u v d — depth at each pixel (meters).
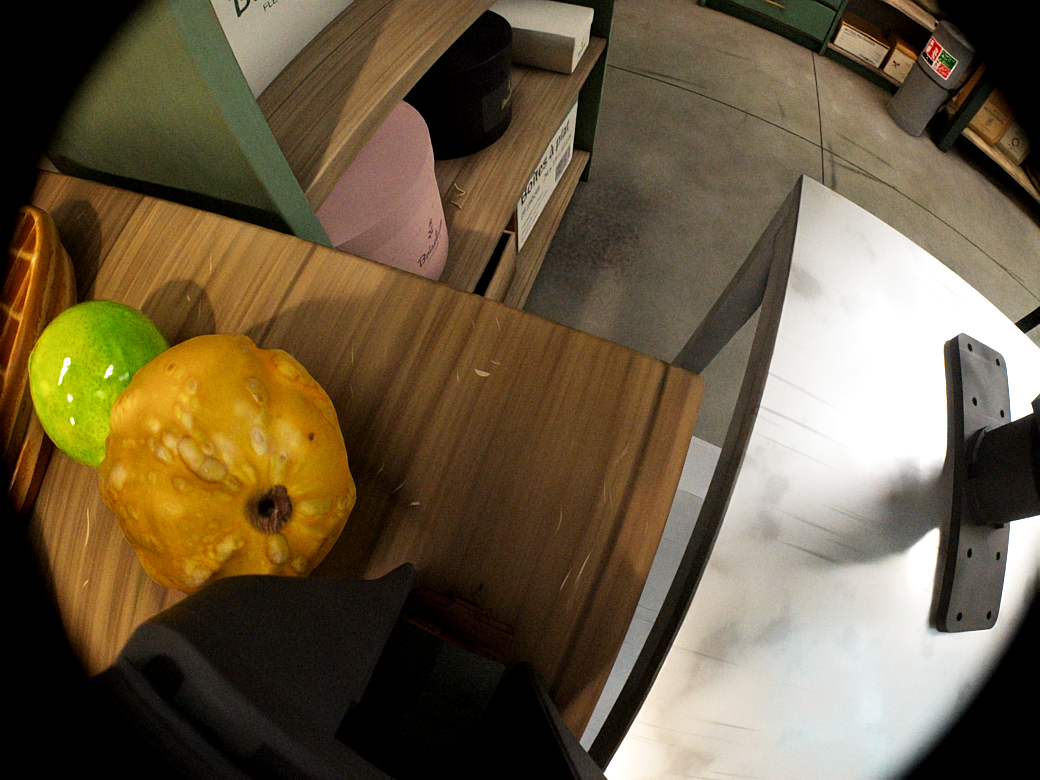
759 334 0.280
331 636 0.052
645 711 0.181
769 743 0.171
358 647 0.055
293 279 0.154
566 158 1.104
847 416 0.230
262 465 0.080
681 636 0.194
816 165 1.370
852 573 0.201
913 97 1.364
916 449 0.223
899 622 0.189
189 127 0.163
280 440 0.084
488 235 0.654
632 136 1.358
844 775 0.158
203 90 0.136
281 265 0.156
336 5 0.304
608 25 0.801
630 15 1.637
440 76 0.543
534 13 0.728
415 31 0.297
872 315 0.252
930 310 0.256
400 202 0.445
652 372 0.145
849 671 0.182
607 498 0.133
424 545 0.127
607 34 0.824
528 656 0.117
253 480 0.079
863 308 0.253
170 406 0.072
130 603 0.112
